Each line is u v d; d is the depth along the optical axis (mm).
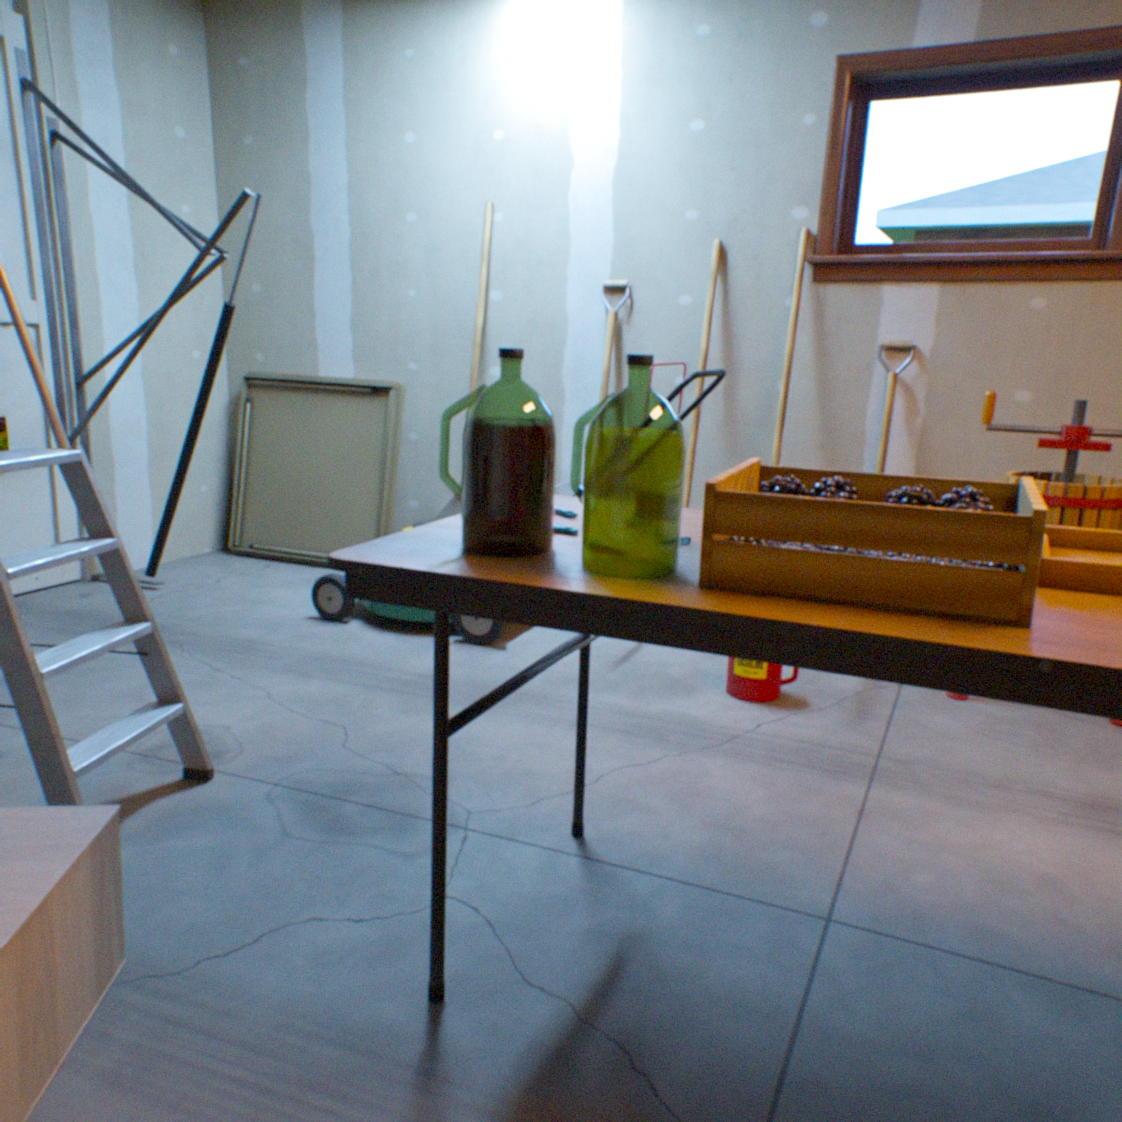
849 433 3787
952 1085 1565
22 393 3929
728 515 1382
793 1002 1726
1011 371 3543
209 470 4805
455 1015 1661
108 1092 1500
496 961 1800
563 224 4056
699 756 2692
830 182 3636
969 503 1485
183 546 4712
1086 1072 1615
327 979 1742
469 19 4045
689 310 3927
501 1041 1607
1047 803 2518
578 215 4025
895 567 1318
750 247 3795
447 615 1546
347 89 4306
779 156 3696
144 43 4235
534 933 1884
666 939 1882
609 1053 1589
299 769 2535
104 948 1687
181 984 1727
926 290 3595
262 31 4406
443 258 4288
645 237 3939
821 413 3811
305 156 4446
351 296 4496
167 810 2314
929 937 1932
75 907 1565
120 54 4136
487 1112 1468
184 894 1986
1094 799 2555
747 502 1369
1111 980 1843
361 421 4551
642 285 3980
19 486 3962
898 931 1945
